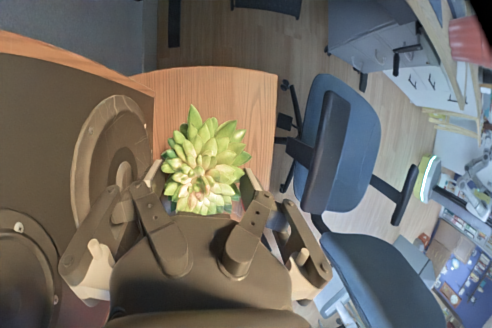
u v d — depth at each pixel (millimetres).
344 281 260
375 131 393
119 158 101
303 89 722
